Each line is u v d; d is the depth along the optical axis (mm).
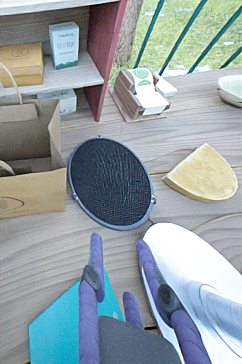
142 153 398
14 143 348
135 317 163
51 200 238
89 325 121
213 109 481
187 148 403
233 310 202
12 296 269
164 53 2185
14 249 298
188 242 283
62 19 384
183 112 479
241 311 195
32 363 235
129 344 81
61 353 236
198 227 306
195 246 280
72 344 239
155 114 467
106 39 303
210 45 896
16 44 376
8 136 324
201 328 240
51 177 170
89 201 330
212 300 225
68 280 272
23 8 223
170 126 448
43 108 251
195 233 303
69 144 427
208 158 358
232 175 338
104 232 304
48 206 269
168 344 82
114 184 344
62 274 276
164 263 268
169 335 236
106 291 259
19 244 301
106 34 300
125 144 417
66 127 468
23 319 257
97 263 158
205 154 364
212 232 305
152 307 246
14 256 293
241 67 602
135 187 339
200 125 446
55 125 237
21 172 181
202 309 232
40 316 251
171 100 514
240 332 198
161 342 82
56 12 370
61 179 180
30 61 318
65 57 367
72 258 286
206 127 441
